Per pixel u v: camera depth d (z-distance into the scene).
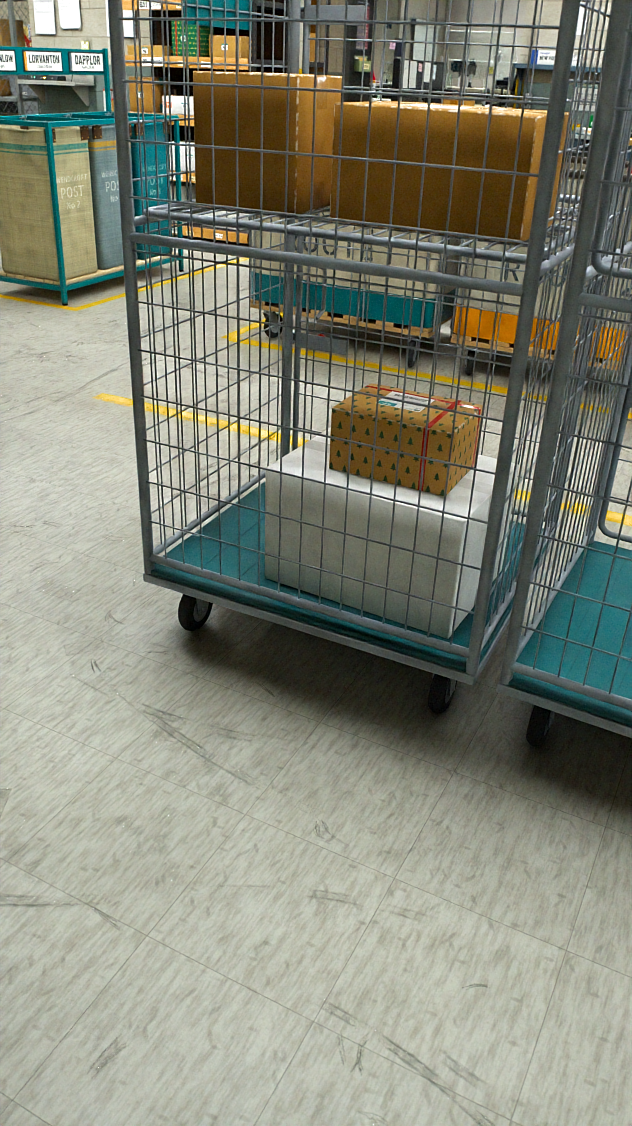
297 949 1.388
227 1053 1.234
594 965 1.379
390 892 1.492
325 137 1.670
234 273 5.746
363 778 1.731
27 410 3.425
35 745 1.775
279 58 6.264
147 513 1.955
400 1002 1.314
